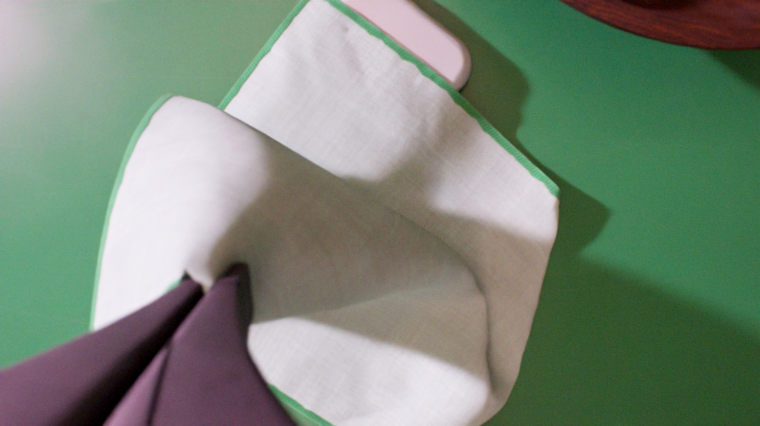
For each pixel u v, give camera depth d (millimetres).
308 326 269
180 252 105
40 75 272
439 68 250
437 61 250
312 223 141
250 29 265
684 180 258
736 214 257
